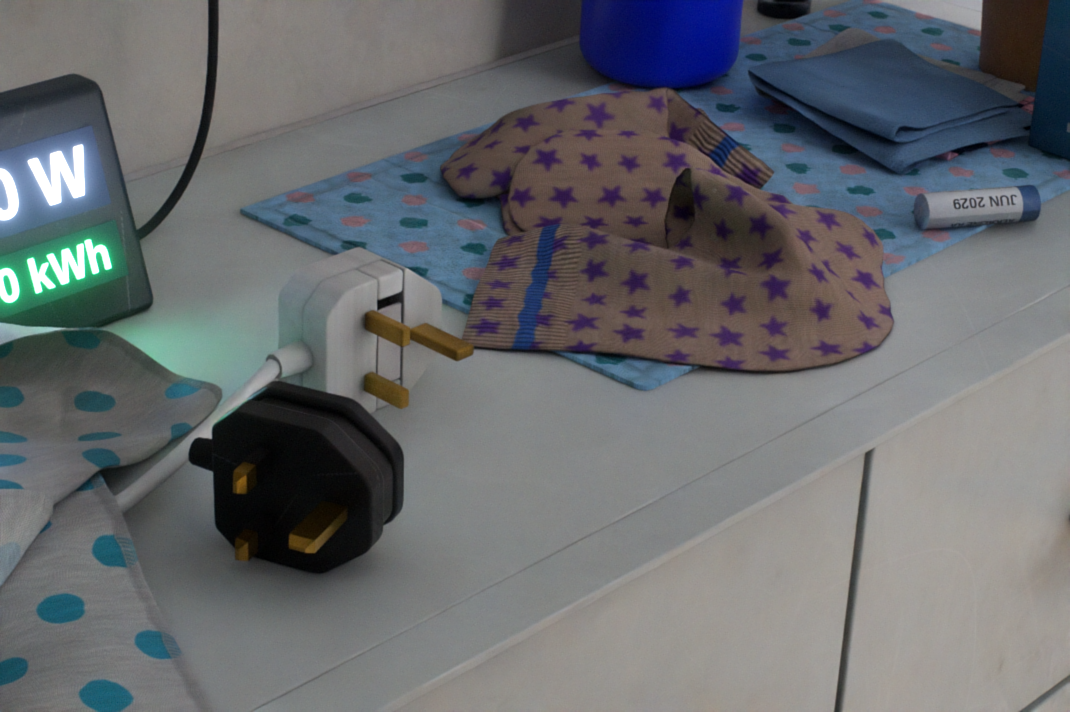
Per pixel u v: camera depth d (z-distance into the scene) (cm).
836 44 108.6
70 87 81.2
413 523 71.1
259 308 84.0
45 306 80.3
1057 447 88.3
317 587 67.6
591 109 94.9
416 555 69.4
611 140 93.4
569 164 92.3
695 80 104.7
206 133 90.4
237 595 67.1
